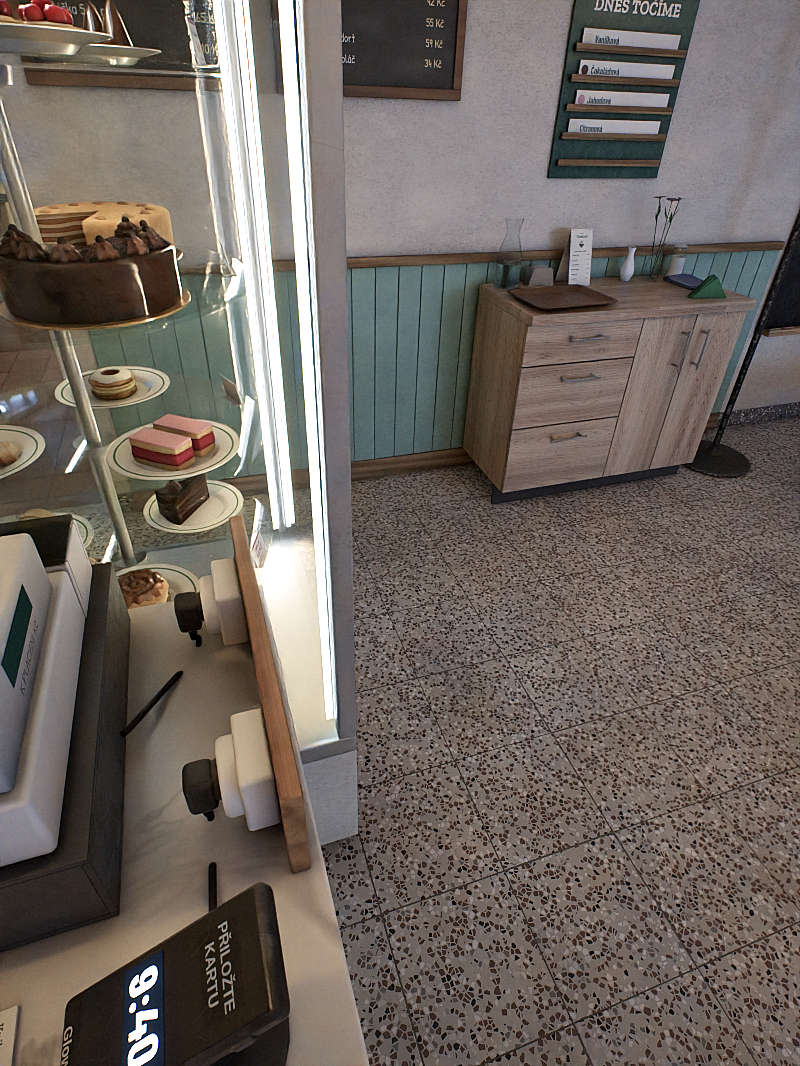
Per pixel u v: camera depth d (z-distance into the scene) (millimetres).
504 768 1616
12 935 462
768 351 3185
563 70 2111
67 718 513
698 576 2303
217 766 505
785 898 1372
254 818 517
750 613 2143
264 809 514
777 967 1261
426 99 2012
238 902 384
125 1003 375
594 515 2621
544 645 1985
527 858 1426
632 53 2121
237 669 713
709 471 2930
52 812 441
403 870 1395
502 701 1795
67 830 454
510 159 2223
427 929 1297
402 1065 1114
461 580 2239
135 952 477
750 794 1577
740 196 2612
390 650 1946
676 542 2478
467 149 2156
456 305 2465
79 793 478
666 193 2495
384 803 1525
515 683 1852
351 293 2307
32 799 408
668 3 2084
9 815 401
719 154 2472
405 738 1681
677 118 2334
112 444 986
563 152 2255
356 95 1942
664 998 1211
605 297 2260
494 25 1970
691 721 1759
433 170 2160
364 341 2427
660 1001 1206
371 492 2715
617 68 2140
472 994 1206
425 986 1214
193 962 372
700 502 2735
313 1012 449
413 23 1890
